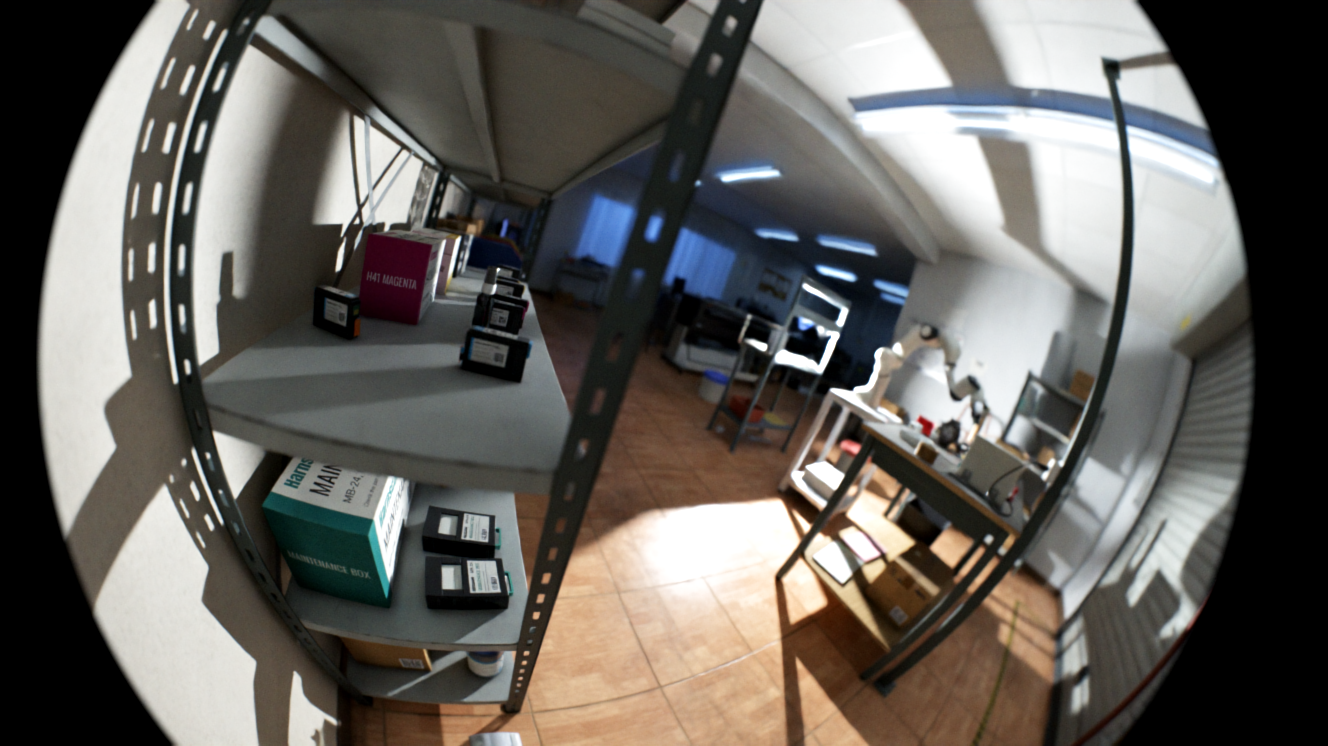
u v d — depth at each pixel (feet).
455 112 1.291
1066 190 2.743
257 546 0.744
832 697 2.351
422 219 3.383
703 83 0.678
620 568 3.917
